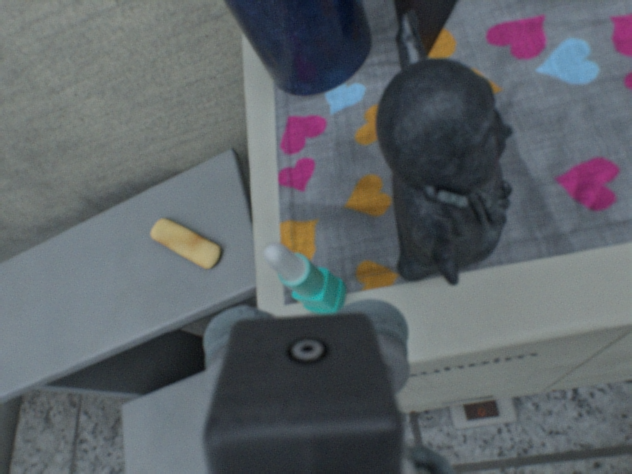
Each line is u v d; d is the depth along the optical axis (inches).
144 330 18.62
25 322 21.20
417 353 9.23
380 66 12.58
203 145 24.16
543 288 8.88
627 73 9.99
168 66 19.18
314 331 3.55
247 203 19.56
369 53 12.92
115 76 19.33
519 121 10.43
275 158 12.64
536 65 10.87
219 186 20.38
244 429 2.60
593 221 9.00
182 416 27.20
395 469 2.70
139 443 27.47
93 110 20.95
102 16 16.76
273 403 2.77
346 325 3.61
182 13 17.04
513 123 10.46
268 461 2.62
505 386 18.64
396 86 6.55
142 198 21.82
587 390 28.83
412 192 7.40
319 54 11.59
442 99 6.14
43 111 20.63
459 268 9.47
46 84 19.28
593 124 9.79
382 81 12.33
